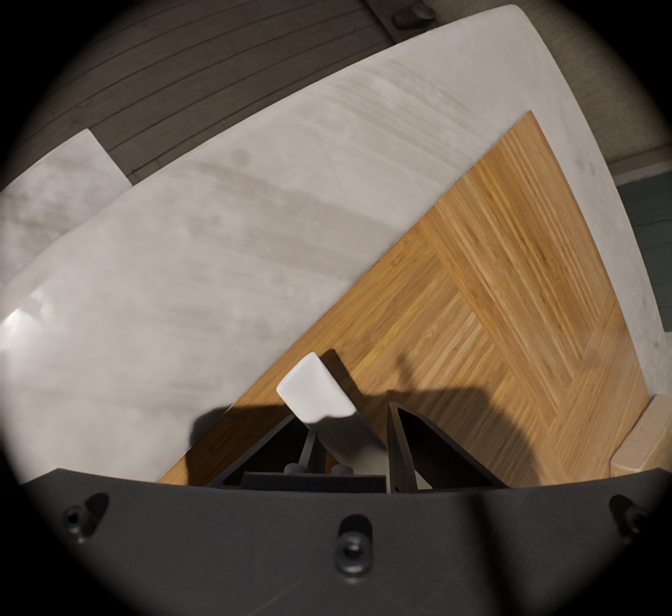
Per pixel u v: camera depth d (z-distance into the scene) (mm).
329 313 131
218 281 114
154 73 847
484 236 179
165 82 862
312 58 1095
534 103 224
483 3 1225
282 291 125
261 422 116
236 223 118
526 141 208
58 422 88
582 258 234
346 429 98
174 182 109
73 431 90
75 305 93
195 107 901
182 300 108
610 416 248
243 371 116
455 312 165
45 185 103
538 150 215
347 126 143
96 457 92
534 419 193
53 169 104
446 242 164
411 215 158
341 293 137
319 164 136
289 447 101
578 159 251
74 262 93
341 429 96
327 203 136
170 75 869
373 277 142
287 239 127
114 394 97
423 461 102
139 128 827
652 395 313
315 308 131
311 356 85
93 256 96
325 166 137
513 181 196
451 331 162
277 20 1039
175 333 107
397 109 158
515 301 189
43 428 86
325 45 1124
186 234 110
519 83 216
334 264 136
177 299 107
